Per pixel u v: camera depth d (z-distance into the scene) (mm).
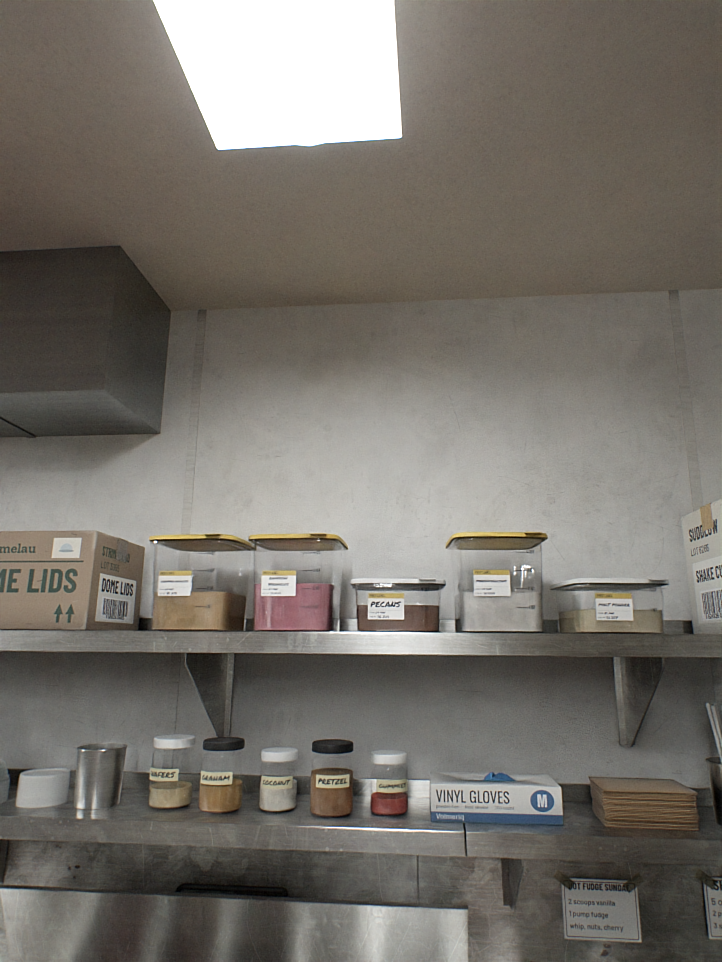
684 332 1595
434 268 1537
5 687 1543
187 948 1286
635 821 1164
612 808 1173
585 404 1575
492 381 1611
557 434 1564
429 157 1187
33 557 1313
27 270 1465
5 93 1056
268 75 948
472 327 1651
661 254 1475
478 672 1451
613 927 1295
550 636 1157
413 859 1363
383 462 1588
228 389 1674
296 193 1285
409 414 1611
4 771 1473
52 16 925
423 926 1230
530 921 1316
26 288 1453
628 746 1386
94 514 1626
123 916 1286
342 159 1194
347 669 1479
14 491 1662
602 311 1628
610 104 1068
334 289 1631
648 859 1095
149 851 1415
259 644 1202
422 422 1603
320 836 1151
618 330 1612
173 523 1601
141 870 1407
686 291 1620
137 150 1176
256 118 1102
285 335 1695
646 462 1527
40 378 1396
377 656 1479
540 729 1411
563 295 1649
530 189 1268
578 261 1504
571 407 1576
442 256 1489
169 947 1289
